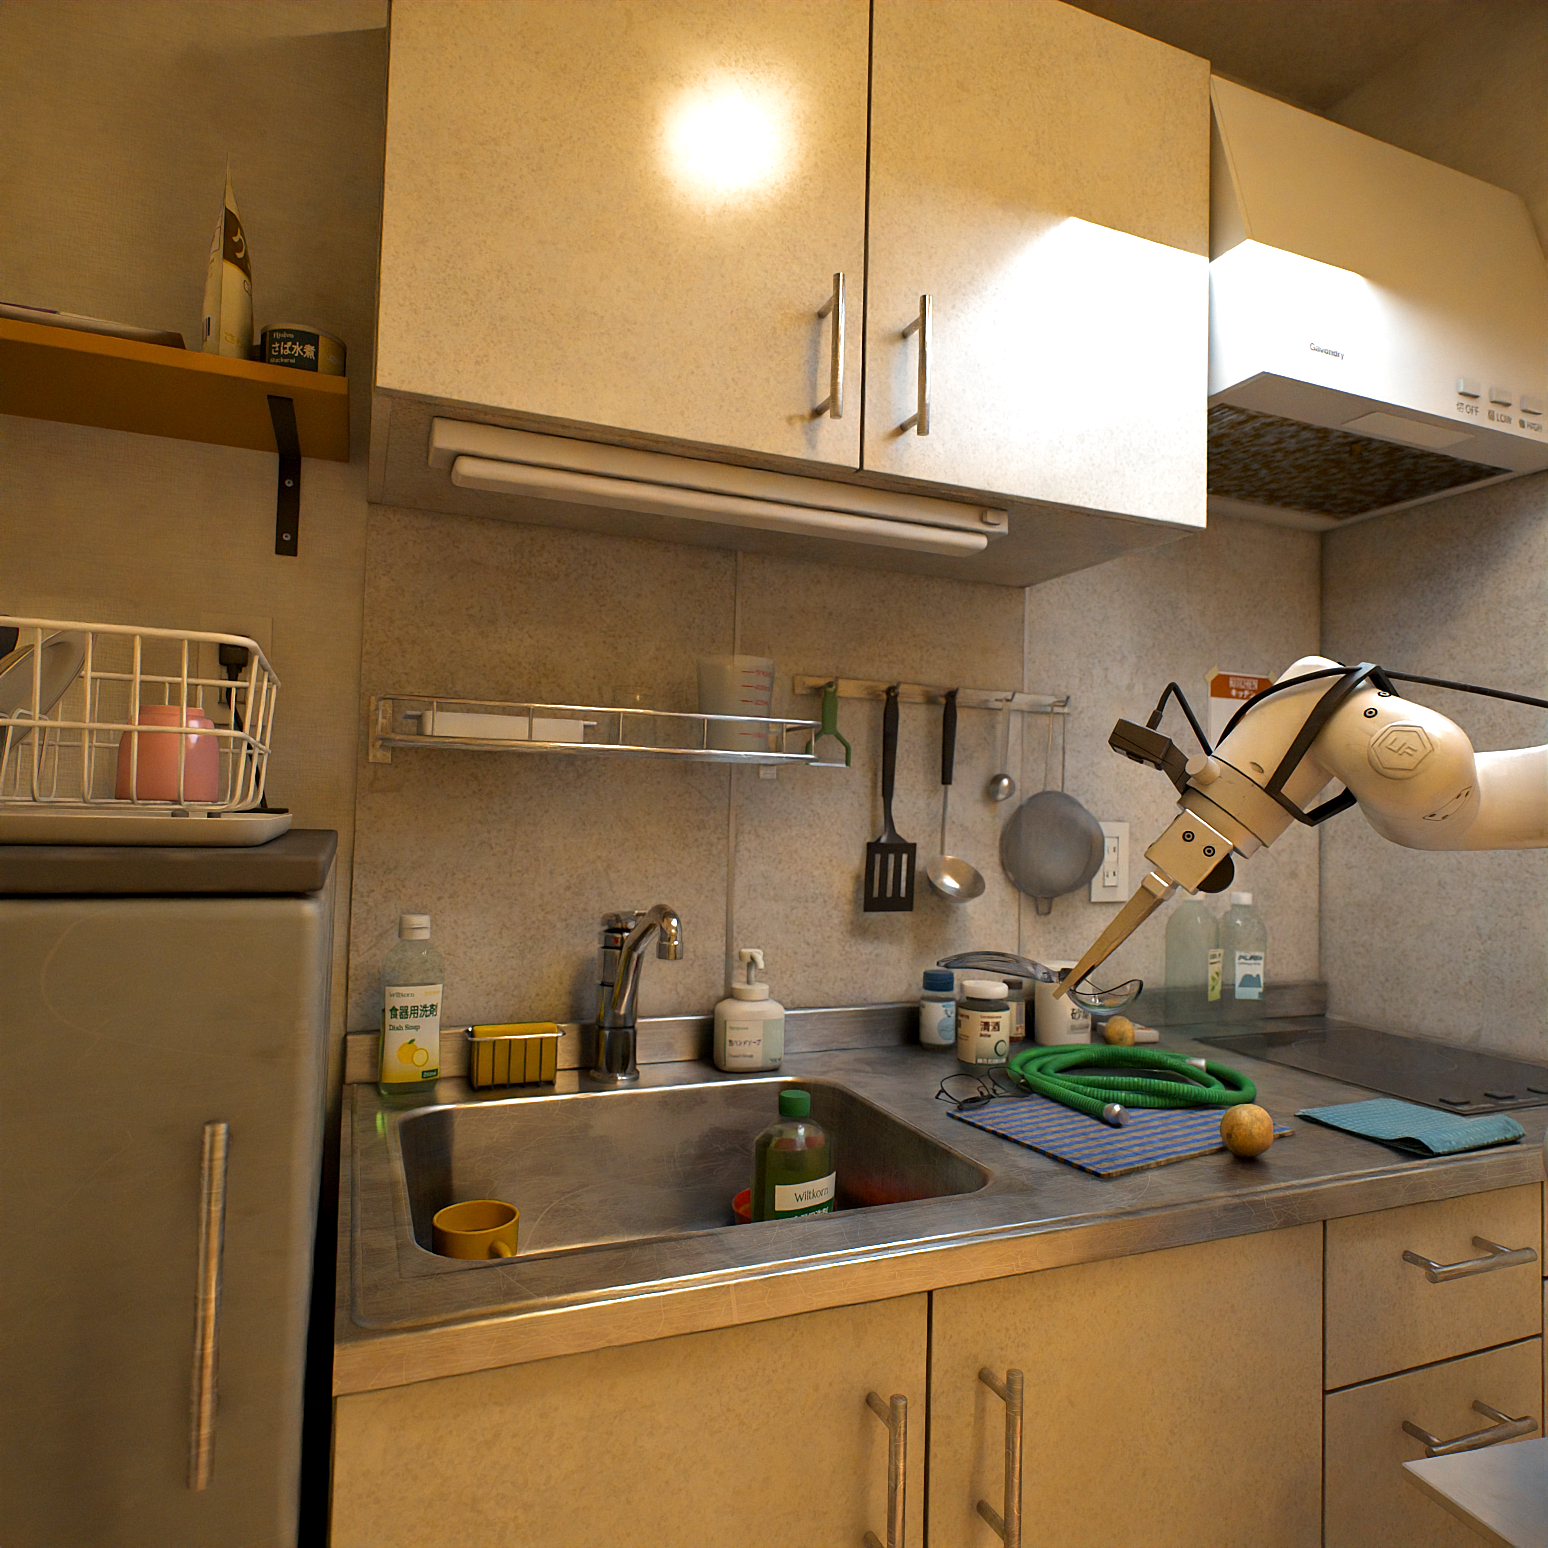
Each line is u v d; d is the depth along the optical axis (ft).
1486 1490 2.434
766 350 3.198
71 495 3.455
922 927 4.653
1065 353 3.644
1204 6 5.089
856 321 3.323
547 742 3.482
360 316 3.820
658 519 3.926
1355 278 3.987
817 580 4.495
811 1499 2.308
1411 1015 5.120
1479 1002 4.816
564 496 3.161
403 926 3.569
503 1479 2.053
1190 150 3.896
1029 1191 2.796
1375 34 5.241
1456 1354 3.138
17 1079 1.709
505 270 2.895
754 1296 2.233
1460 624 4.968
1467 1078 4.146
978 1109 3.524
